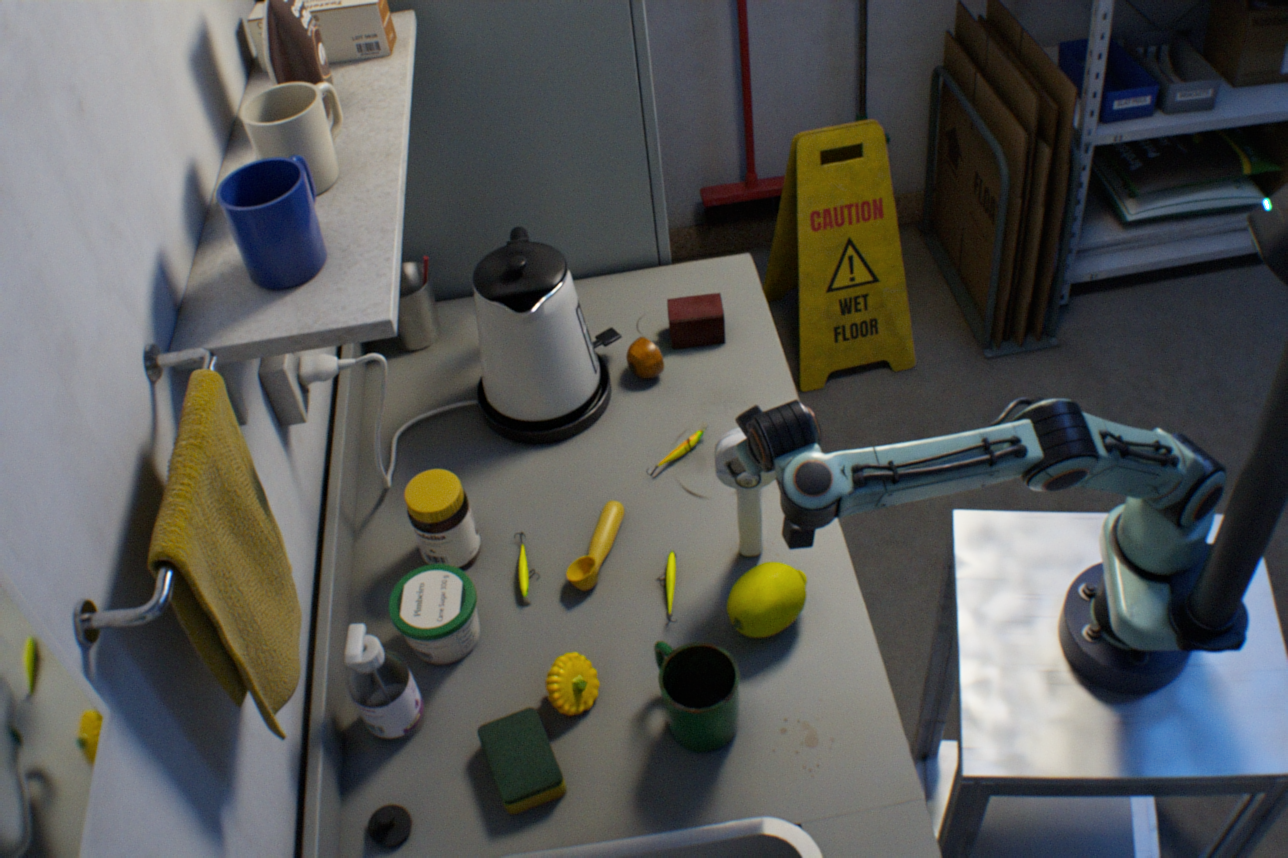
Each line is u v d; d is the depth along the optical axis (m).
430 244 1.683
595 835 1.075
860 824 1.051
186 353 0.912
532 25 1.482
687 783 1.108
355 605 1.321
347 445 1.447
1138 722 1.221
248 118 1.089
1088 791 1.203
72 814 0.617
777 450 0.923
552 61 1.519
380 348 1.671
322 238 1.018
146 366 0.902
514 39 1.492
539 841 1.075
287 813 1.040
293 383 1.233
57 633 0.677
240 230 0.961
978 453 0.915
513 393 1.458
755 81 2.896
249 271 1.002
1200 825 1.810
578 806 1.101
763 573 1.207
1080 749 1.208
